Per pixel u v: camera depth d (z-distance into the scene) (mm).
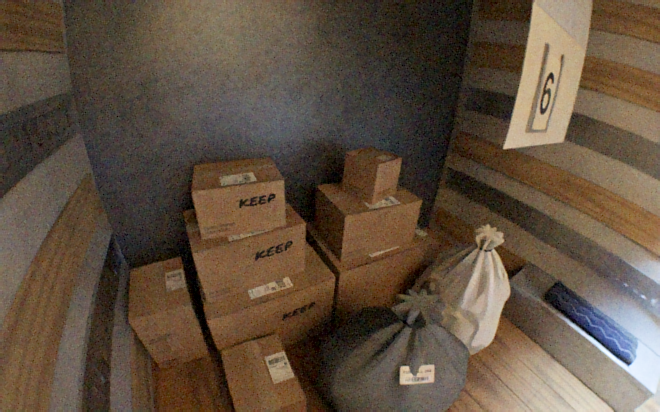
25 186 364
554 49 507
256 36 825
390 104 1223
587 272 938
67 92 577
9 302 260
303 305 941
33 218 380
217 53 794
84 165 689
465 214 1558
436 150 1536
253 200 757
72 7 509
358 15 946
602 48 700
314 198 1265
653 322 639
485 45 1176
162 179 894
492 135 1295
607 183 820
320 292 954
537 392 783
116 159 782
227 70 836
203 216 721
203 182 724
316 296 954
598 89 764
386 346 626
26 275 319
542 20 435
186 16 693
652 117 596
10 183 305
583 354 780
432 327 633
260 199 764
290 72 941
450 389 604
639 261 714
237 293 854
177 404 755
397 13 1013
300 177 1175
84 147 701
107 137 738
